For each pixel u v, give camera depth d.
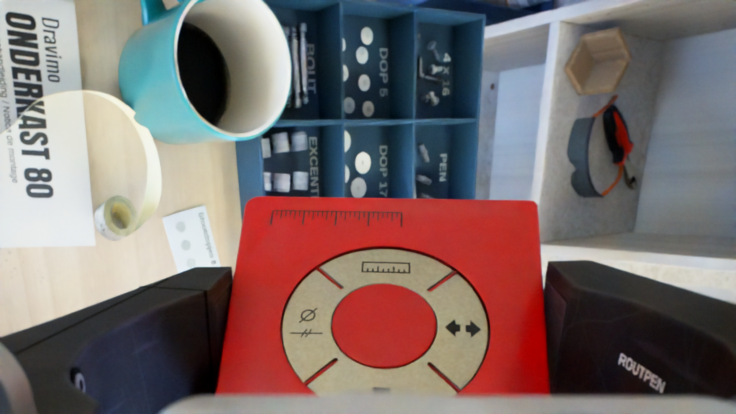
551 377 0.126
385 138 0.535
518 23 1.080
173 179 0.443
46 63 0.376
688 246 1.055
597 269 0.122
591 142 1.163
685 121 1.208
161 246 0.452
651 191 1.288
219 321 0.129
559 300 0.121
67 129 0.393
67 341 0.097
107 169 0.416
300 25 0.455
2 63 0.363
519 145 1.517
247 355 0.127
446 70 0.551
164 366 0.118
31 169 0.388
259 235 0.143
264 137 0.470
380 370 0.123
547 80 1.061
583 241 1.168
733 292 1.288
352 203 0.147
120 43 0.398
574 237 1.219
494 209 0.142
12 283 0.403
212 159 0.456
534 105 1.461
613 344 0.108
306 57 0.463
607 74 1.060
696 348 0.090
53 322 0.107
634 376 0.105
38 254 0.406
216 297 0.127
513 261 0.134
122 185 0.424
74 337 0.099
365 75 0.503
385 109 0.526
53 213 0.402
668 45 1.203
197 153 0.448
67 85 0.386
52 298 0.419
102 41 0.392
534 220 0.140
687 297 0.103
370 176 0.537
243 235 0.144
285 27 0.447
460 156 0.573
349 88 0.500
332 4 0.446
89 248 0.424
